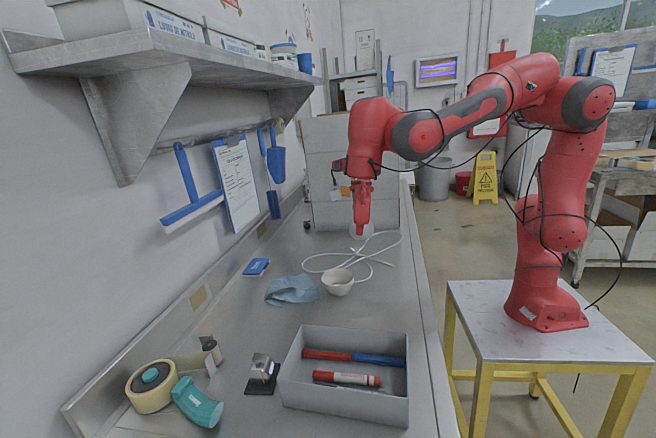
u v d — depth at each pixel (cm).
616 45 192.2
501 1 329.3
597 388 132.7
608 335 84.4
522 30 335.5
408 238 117.5
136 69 54.2
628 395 80.5
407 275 93.3
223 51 58.2
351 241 120.4
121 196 65.1
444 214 339.4
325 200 127.6
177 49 45.6
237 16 116.6
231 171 99.1
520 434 118.6
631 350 79.2
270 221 135.1
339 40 354.2
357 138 65.5
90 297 58.0
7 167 46.0
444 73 360.5
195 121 90.2
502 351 83.1
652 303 177.2
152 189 73.5
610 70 195.6
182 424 55.3
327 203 127.9
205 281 87.7
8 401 45.6
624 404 81.9
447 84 370.8
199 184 91.4
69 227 54.6
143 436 53.6
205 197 81.8
